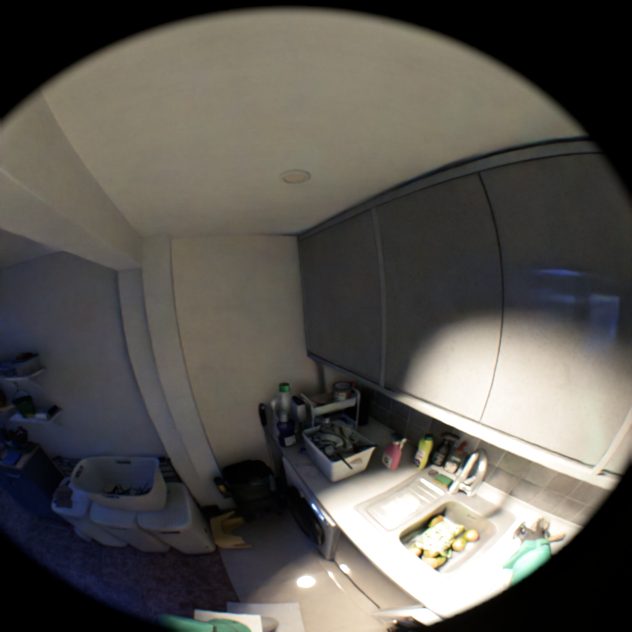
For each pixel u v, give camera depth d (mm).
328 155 413
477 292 428
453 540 384
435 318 562
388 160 412
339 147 373
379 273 740
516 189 245
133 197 493
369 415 1459
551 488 250
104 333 1056
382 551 404
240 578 600
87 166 259
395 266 666
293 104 221
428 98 149
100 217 416
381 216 662
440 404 558
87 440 1037
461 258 449
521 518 260
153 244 929
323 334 1174
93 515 590
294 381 1424
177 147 312
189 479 1226
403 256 626
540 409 271
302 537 1038
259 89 174
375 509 651
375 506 669
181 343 1127
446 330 532
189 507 895
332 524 643
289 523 1199
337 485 844
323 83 160
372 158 412
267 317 1302
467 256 431
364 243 775
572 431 173
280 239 1257
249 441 1377
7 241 429
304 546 941
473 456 570
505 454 540
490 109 108
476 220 375
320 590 484
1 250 460
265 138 333
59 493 629
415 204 524
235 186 567
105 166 290
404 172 465
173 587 381
